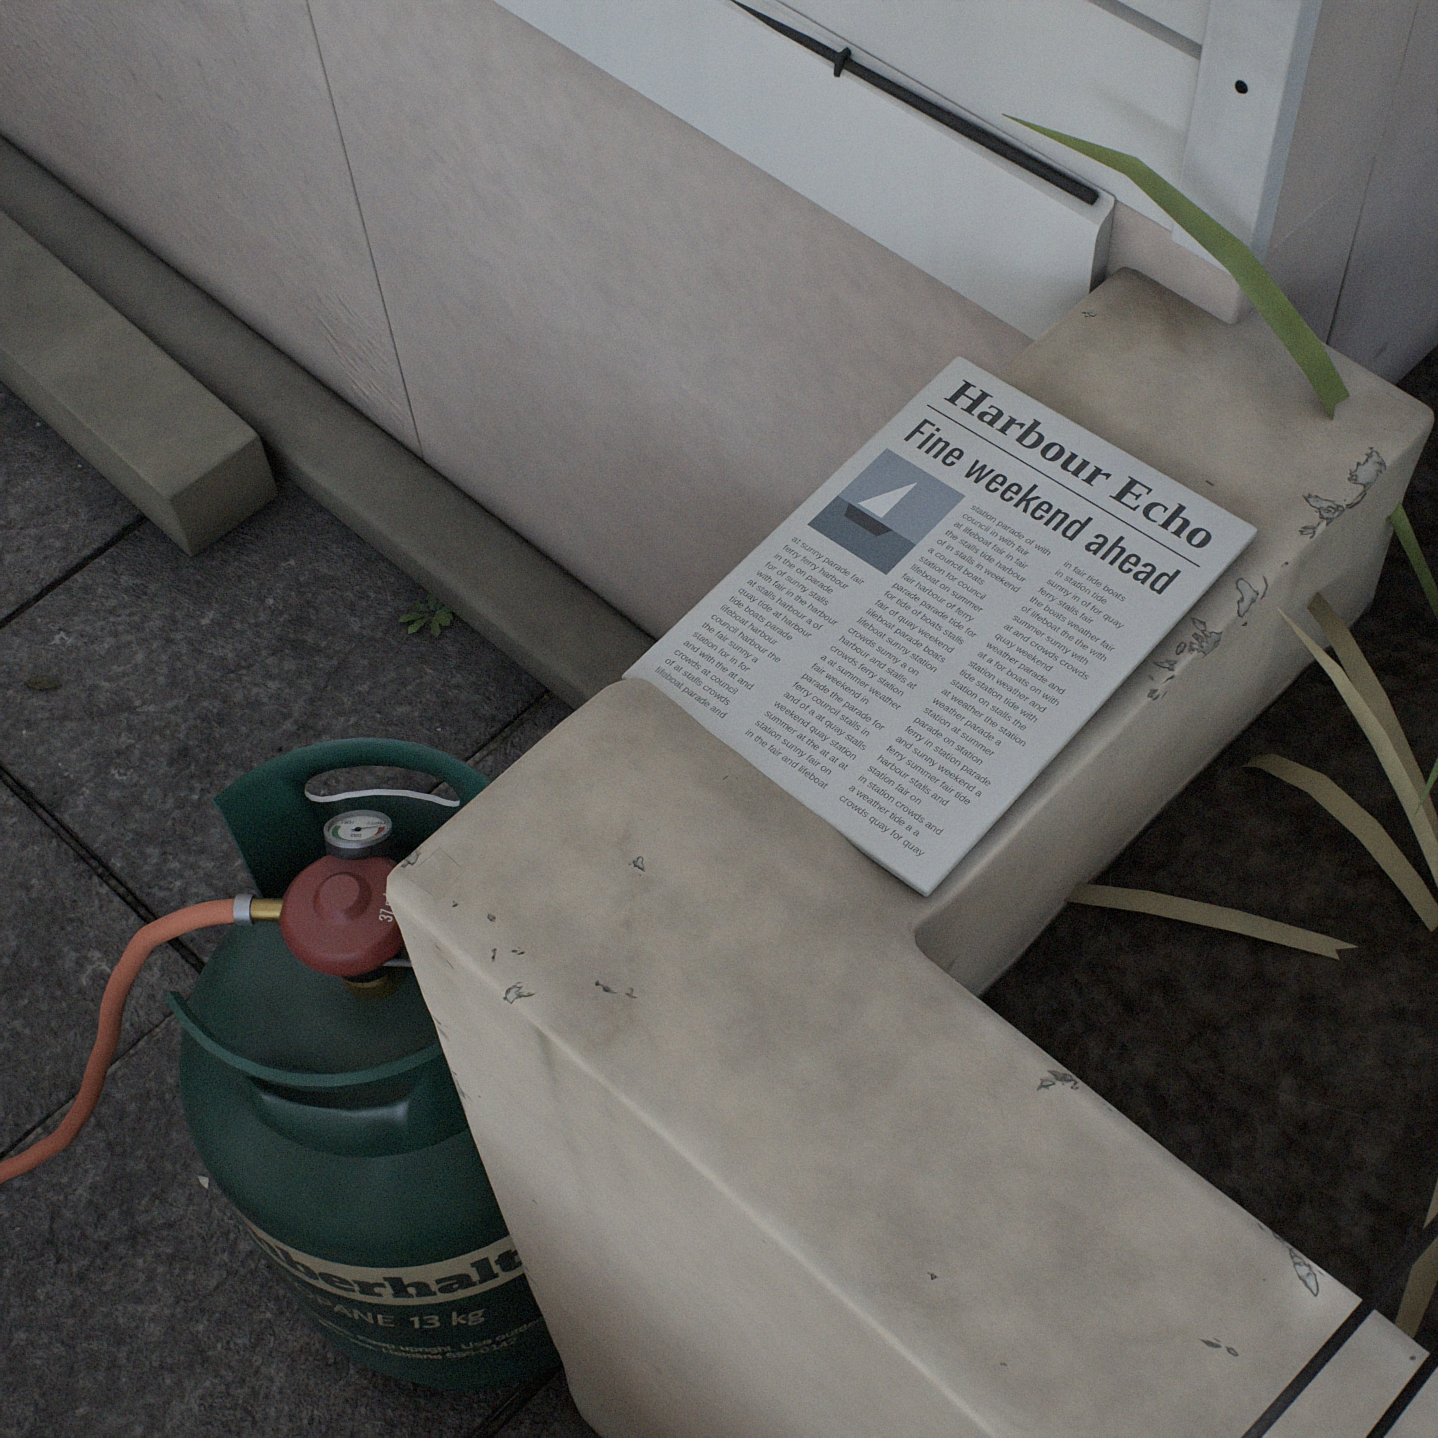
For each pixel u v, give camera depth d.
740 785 1.033
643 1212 1.061
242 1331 1.784
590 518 2.009
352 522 2.219
